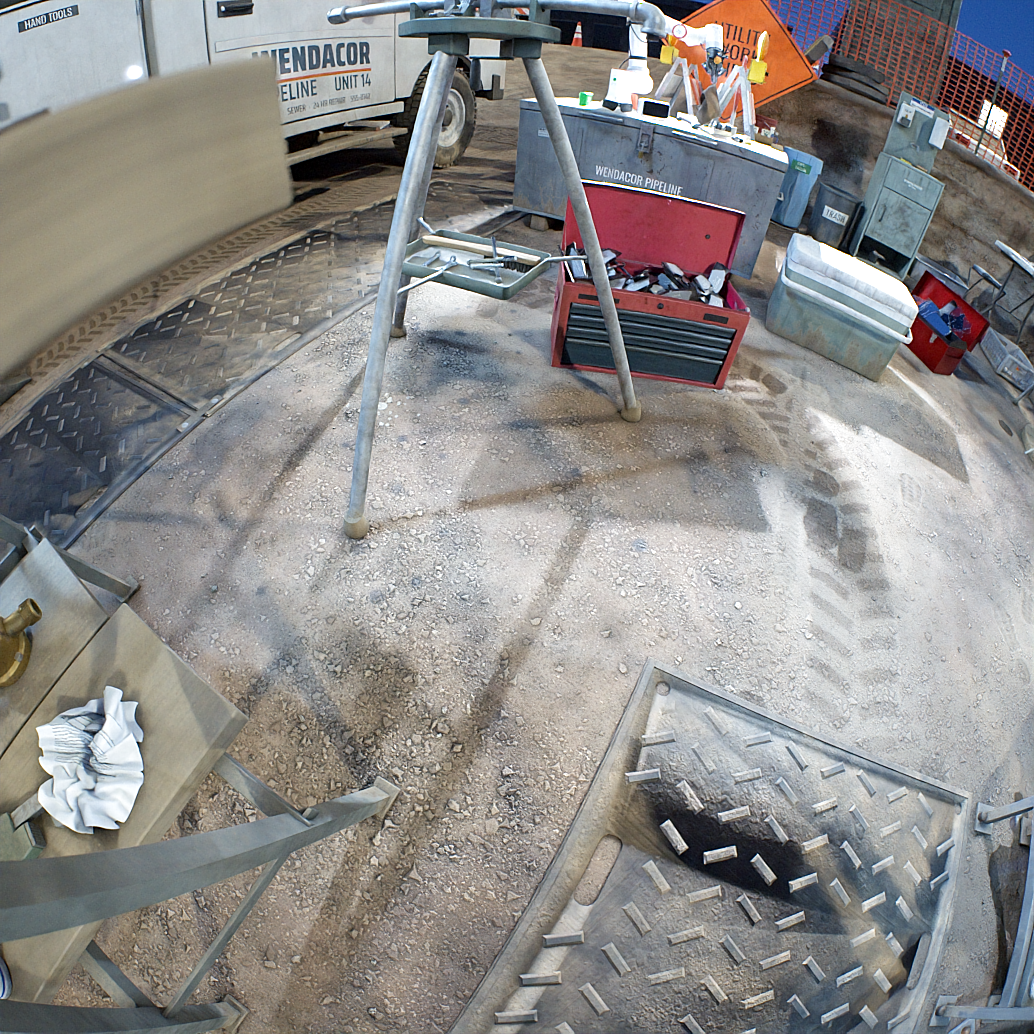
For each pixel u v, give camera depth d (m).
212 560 0.962
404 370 1.414
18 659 0.417
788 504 1.168
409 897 0.603
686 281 1.326
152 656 0.481
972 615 0.955
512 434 1.258
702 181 1.704
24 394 1.327
